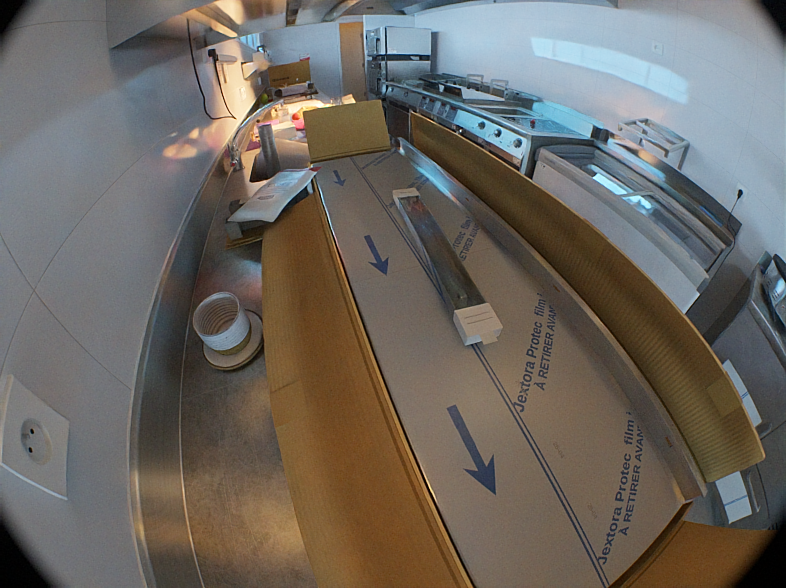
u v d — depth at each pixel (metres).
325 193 0.602
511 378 0.294
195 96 0.658
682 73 0.726
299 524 0.220
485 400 0.277
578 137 1.492
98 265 0.243
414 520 0.196
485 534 0.177
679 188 1.090
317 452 0.268
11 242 0.083
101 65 0.184
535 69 1.881
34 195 0.115
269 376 0.350
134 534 0.124
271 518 0.249
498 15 1.904
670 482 0.159
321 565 0.183
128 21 0.173
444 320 0.356
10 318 0.077
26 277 0.107
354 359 0.323
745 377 0.456
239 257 0.606
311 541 0.204
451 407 0.274
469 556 0.162
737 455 0.094
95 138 0.222
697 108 0.750
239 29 0.625
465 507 0.198
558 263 0.412
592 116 1.577
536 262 0.395
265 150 0.774
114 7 0.133
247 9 0.412
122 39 0.191
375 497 0.220
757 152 0.445
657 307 0.240
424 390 0.289
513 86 2.227
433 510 0.199
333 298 0.392
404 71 3.144
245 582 0.173
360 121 0.772
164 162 0.472
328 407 0.297
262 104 2.419
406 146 0.750
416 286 0.399
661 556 0.089
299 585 0.185
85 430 0.144
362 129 0.777
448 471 0.226
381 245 0.465
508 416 0.262
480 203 0.489
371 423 0.270
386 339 0.337
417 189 0.607
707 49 0.447
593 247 0.325
